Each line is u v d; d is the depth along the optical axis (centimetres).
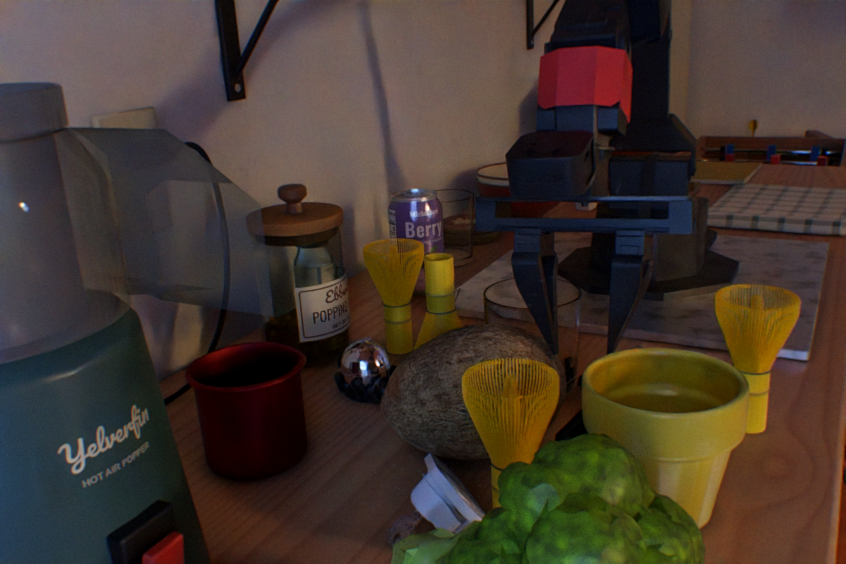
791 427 64.8
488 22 140.0
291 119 94.4
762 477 58.3
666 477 49.9
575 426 58.8
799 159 232.5
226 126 84.9
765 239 111.3
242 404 59.0
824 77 281.1
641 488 35.7
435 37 123.5
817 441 62.6
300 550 53.0
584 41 55.2
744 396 49.6
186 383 78.7
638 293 55.4
